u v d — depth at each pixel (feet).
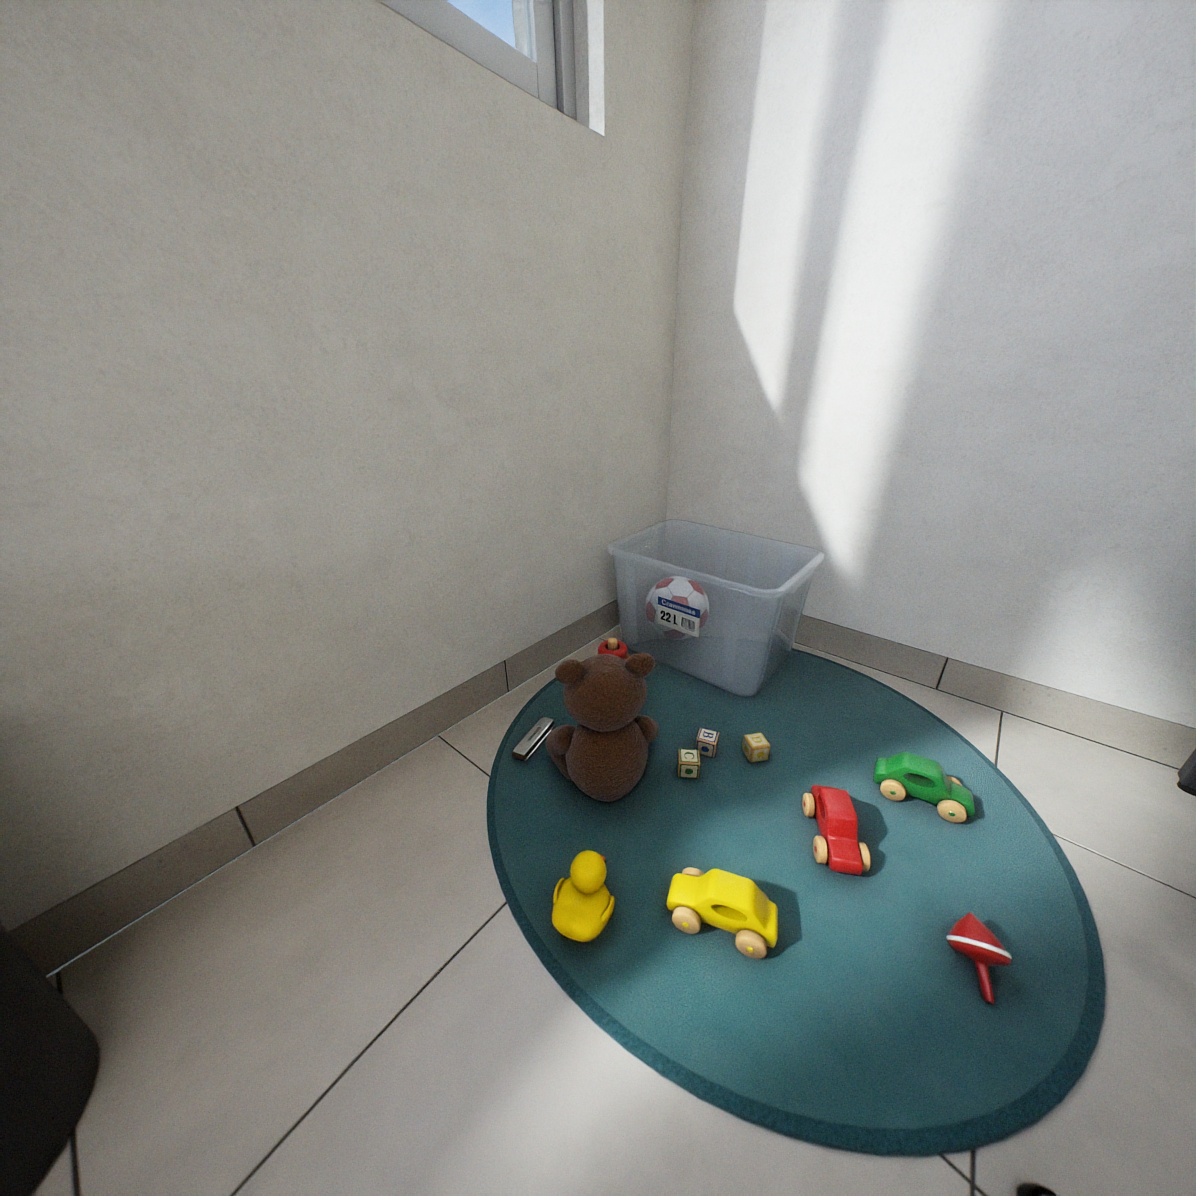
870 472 3.042
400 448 2.210
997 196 2.350
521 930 1.856
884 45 2.446
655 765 2.604
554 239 2.543
